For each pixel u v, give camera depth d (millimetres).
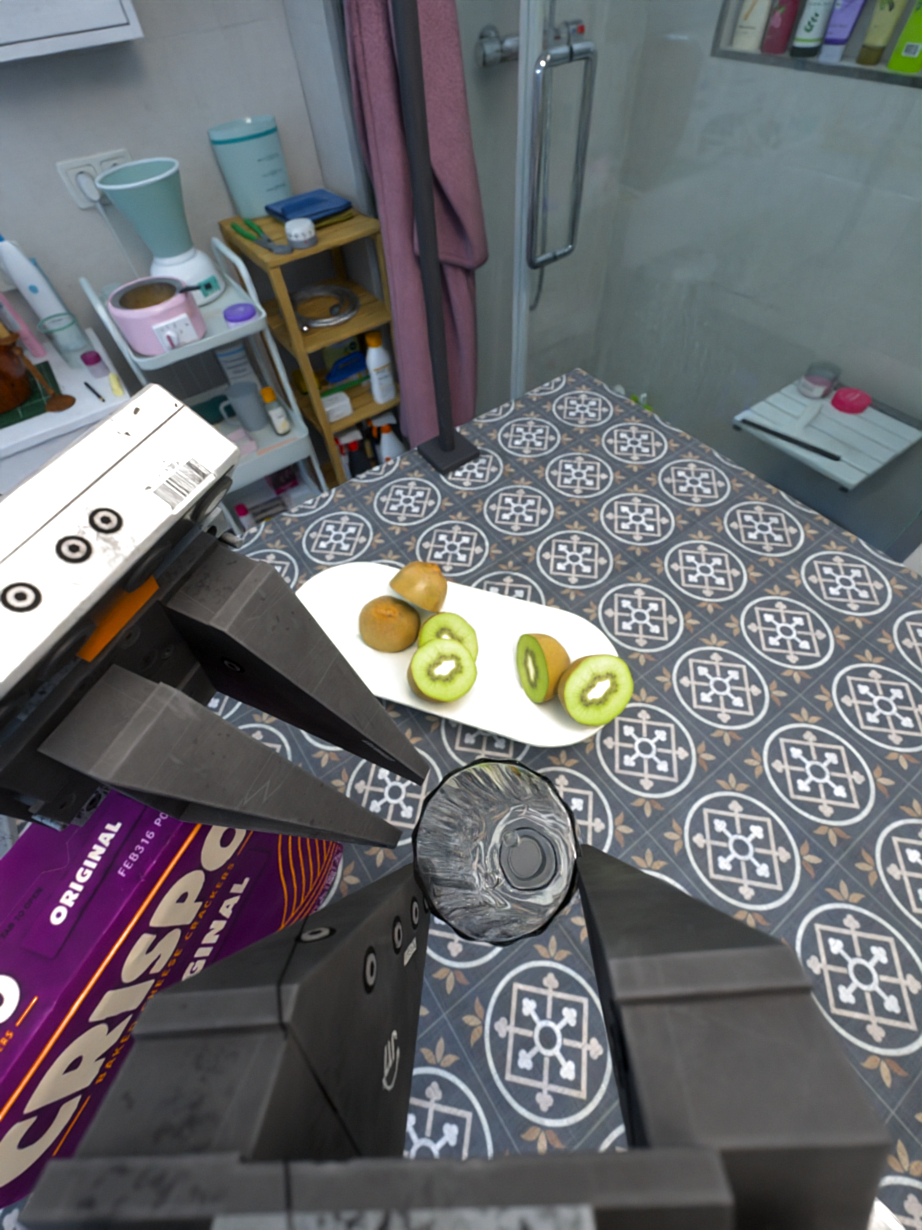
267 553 576
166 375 1437
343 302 1378
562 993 338
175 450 119
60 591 99
